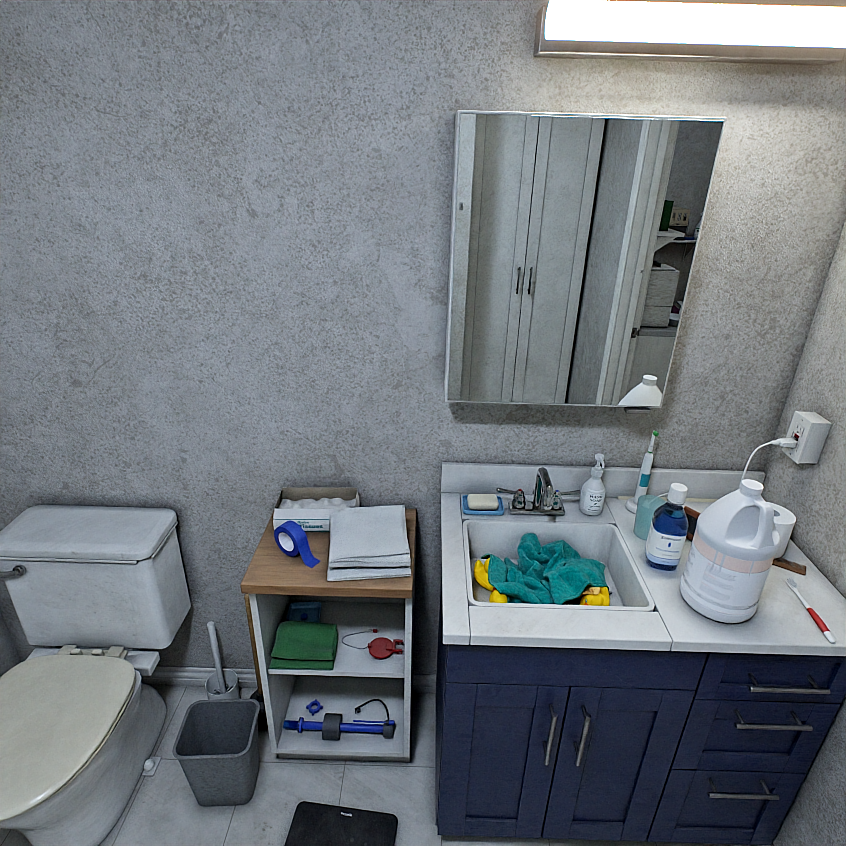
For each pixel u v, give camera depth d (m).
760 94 1.218
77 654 1.609
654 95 1.222
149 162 1.294
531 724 1.320
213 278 1.406
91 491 1.684
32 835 1.424
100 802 1.517
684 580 1.255
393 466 1.631
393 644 1.620
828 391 1.365
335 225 1.347
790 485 1.497
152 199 1.328
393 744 1.718
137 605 1.590
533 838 1.598
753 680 1.212
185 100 1.239
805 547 1.431
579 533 1.531
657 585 1.309
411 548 1.503
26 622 1.624
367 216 1.337
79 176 1.309
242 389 1.534
